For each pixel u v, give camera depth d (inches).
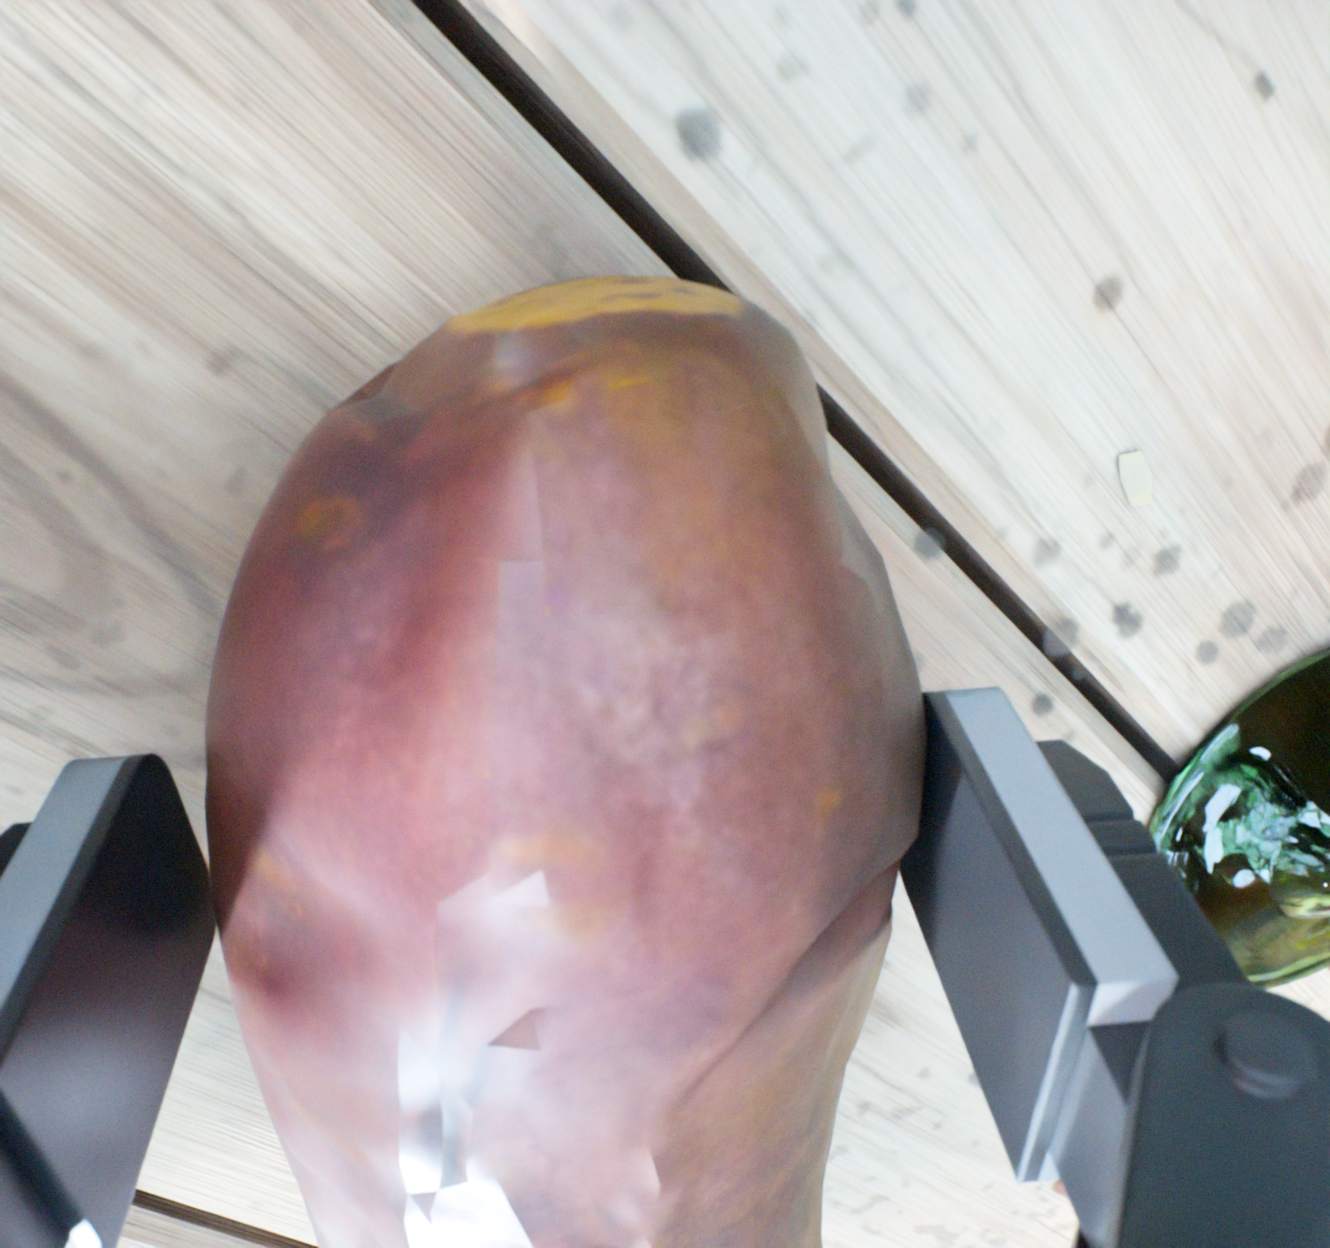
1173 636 6.08
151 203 3.89
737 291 4.67
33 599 4.42
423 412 2.93
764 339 3.02
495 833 2.81
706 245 4.52
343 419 3.15
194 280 4.04
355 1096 3.58
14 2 3.54
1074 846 3.16
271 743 3.12
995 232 4.74
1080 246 4.87
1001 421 5.17
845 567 3.06
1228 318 5.23
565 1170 3.51
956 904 3.66
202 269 4.03
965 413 5.11
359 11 3.79
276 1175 6.24
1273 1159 2.31
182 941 3.96
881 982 6.79
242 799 3.52
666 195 4.38
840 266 4.63
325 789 3.03
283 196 3.99
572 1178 3.53
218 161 3.88
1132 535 5.68
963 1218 8.25
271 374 4.26
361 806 2.99
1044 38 4.41
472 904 2.95
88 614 4.50
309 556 3.03
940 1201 8.07
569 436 2.66
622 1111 3.35
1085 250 4.88
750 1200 4.05
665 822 2.89
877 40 4.26
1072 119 4.59
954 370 4.99
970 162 4.57
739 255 4.52
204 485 4.39
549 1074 3.26
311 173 3.98
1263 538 5.92
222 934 3.89
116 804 3.55
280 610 3.06
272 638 3.07
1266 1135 2.36
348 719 2.93
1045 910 2.97
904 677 3.41
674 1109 3.47
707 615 2.78
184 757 4.91
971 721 3.66
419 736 2.81
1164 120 4.70
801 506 2.92
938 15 4.27
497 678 2.70
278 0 3.71
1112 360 5.17
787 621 2.89
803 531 2.92
